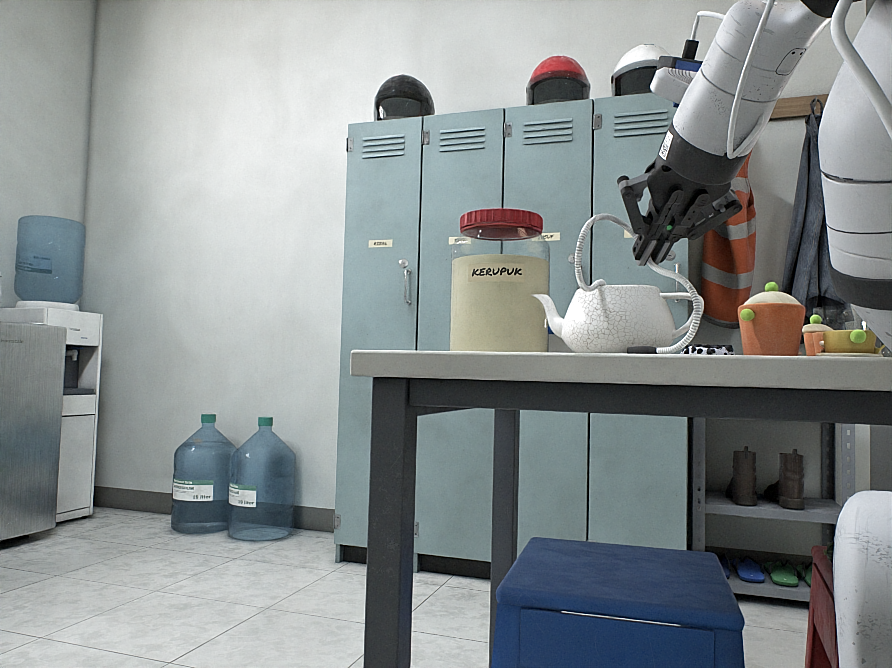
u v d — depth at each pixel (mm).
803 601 2154
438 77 2882
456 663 1629
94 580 2185
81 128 3436
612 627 719
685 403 638
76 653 1631
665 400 643
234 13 3238
